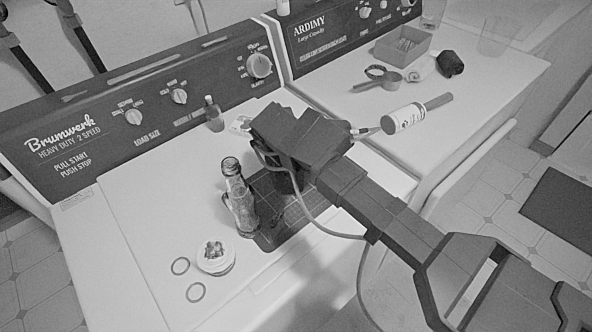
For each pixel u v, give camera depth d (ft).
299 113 2.775
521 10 4.109
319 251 1.889
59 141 2.067
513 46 3.526
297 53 3.008
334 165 1.073
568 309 0.754
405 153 2.406
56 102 2.060
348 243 1.935
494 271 0.907
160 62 2.344
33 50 2.200
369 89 2.981
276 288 1.748
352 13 3.264
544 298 0.788
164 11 2.630
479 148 3.166
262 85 2.886
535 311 0.768
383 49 3.199
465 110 2.726
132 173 2.270
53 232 5.417
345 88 3.005
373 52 3.441
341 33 3.266
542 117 6.274
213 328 1.621
